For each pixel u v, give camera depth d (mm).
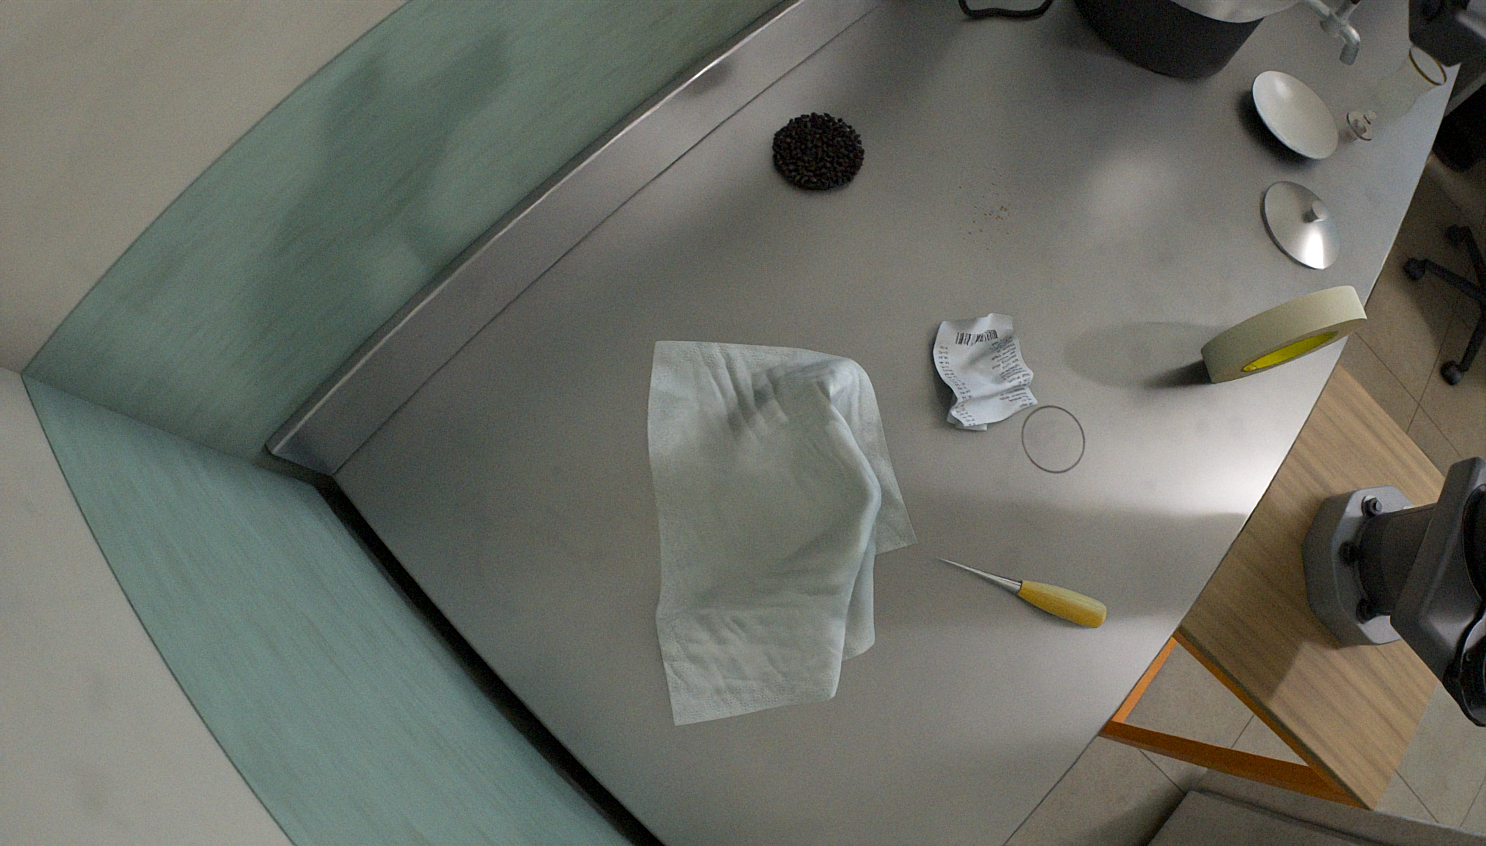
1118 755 1254
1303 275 548
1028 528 496
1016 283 543
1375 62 622
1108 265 548
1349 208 567
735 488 504
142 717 186
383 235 394
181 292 301
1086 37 611
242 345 360
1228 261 550
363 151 336
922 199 562
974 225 556
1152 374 524
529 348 532
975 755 458
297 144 300
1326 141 572
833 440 473
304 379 425
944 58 600
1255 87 583
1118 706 463
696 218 558
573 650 478
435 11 304
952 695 468
